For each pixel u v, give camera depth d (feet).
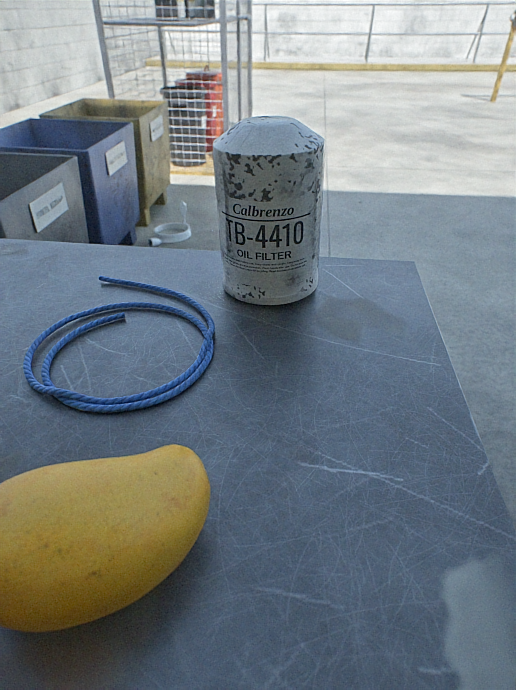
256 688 0.633
